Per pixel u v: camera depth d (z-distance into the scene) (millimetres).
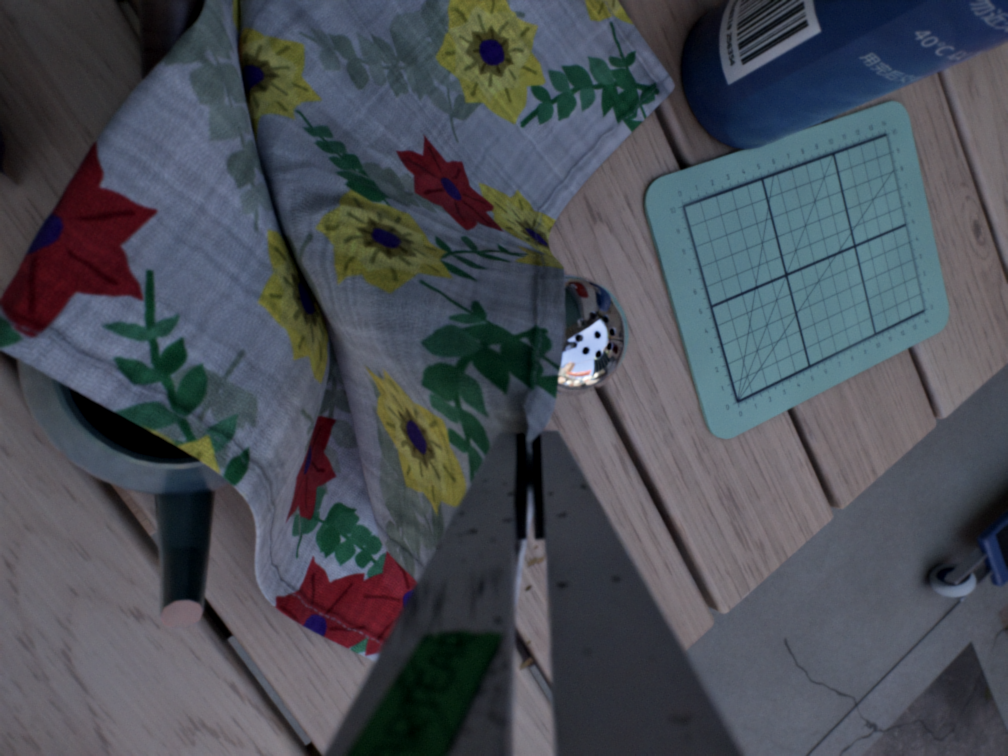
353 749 71
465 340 173
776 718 1305
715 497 348
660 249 326
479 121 288
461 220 243
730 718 1262
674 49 326
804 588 1318
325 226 197
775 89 287
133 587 248
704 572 348
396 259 191
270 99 217
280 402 200
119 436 233
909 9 229
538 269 218
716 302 340
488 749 71
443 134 273
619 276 320
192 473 204
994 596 1531
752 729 1283
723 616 1245
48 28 231
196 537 216
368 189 213
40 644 238
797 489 369
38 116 231
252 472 192
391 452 227
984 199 418
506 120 293
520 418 158
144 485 208
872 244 378
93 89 237
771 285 353
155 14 191
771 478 362
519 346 175
